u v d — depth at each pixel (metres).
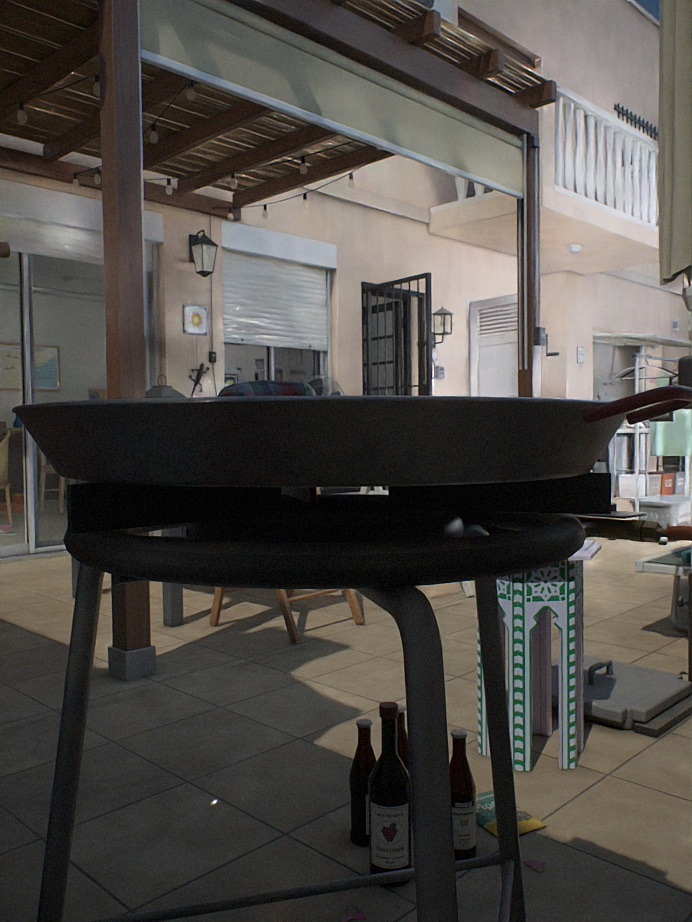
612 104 10.268
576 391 9.698
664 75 2.140
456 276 7.921
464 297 8.022
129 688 2.378
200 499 0.536
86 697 0.684
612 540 5.324
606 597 3.558
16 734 2.026
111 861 1.421
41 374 5.042
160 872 1.384
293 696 2.289
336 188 6.664
